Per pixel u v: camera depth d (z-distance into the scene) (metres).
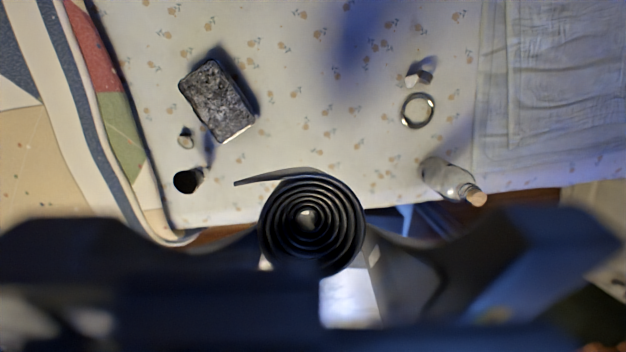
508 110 0.288
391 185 0.322
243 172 0.315
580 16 0.256
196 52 0.270
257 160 0.310
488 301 0.051
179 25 0.261
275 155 0.308
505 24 0.260
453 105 0.289
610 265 0.728
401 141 0.303
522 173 0.321
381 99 0.286
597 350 0.608
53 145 0.280
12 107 0.265
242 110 0.268
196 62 0.273
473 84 0.281
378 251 0.116
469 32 0.263
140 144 0.291
